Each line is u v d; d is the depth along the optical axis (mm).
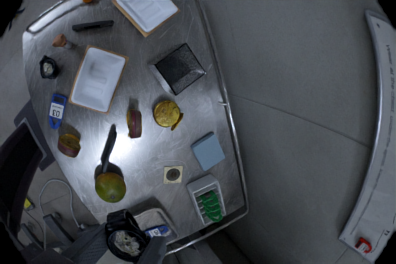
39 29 270
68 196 1218
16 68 756
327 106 311
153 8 370
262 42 399
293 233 578
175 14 382
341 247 334
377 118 191
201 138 544
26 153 644
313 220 453
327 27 229
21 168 539
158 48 428
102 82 377
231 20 453
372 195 222
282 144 491
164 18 365
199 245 658
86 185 445
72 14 307
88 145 424
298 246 566
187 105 500
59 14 287
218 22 507
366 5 113
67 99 371
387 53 122
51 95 348
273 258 835
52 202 1158
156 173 520
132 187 503
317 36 261
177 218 596
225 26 489
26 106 734
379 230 177
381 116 182
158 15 379
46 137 366
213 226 1755
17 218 315
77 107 388
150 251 140
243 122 634
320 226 425
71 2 290
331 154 339
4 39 490
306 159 421
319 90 315
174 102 461
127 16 342
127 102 437
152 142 491
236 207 692
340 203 337
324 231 410
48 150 871
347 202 313
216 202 529
